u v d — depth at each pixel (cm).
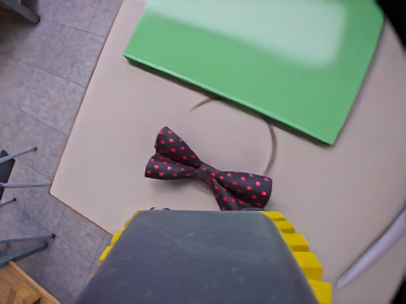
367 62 18.2
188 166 23.4
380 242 18.5
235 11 21.9
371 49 18.0
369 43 18.0
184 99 24.9
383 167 18.9
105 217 28.5
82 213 29.6
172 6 24.0
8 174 127.1
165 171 23.2
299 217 21.5
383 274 18.8
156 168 23.4
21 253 128.2
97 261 135.2
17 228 156.5
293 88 20.5
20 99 152.4
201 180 24.5
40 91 146.2
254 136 22.7
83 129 29.2
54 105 142.5
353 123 19.7
